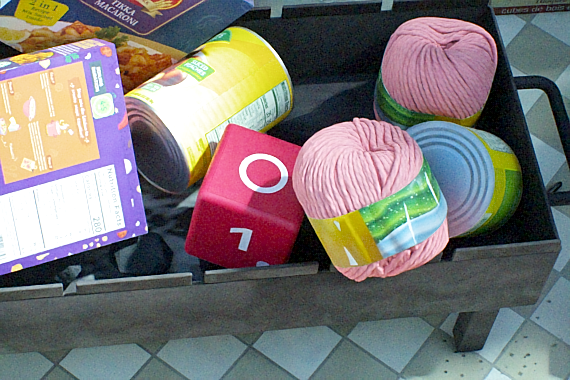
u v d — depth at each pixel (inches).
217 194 36.99
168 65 40.17
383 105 41.51
